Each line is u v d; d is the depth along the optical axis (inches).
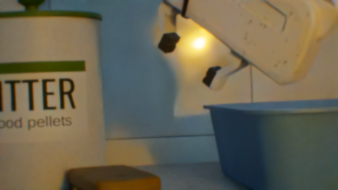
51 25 34.54
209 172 40.69
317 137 29.64
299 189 29.86
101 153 36.75
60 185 34.65
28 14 34.18
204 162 45.96
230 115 34.46
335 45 46.94
